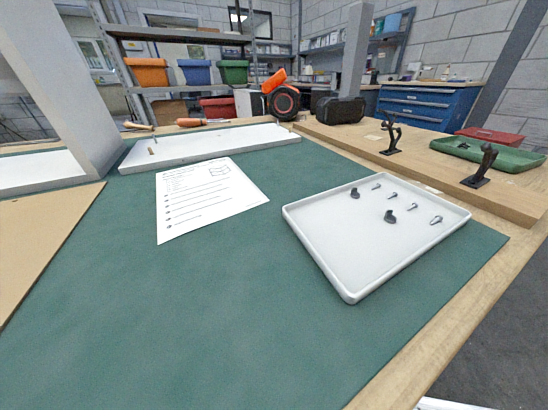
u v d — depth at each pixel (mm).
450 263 178
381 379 113
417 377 114
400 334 130
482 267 178
